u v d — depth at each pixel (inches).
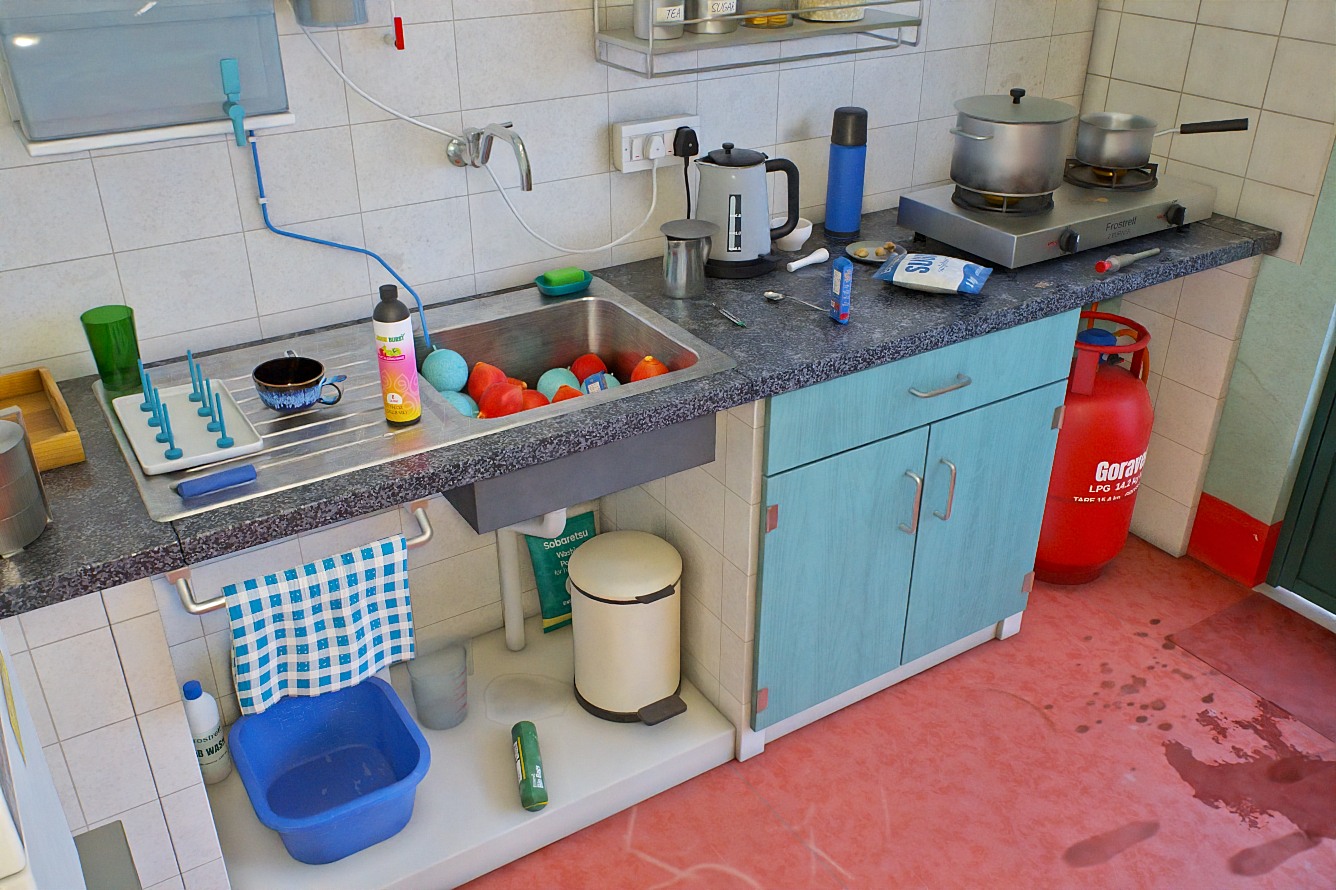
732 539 82.91
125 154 69.75
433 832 80.55
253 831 80.59
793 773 89.92
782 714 89.93
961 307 84.13
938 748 92.35
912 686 98.92
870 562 88.05
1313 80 94.34
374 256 79.68
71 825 61.49
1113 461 103.96
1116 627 106.17
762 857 82.66
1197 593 110.84
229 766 85.34
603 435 68.55
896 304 84.62
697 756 88.61
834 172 95.37
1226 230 99.88
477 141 78.47
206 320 76.42
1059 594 110.65
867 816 86.07
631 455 74.81
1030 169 89.56
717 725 90.07
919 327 80.83
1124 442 103.24
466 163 81.37
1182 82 104.13
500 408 76.90
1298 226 98.49
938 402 84.62
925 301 85.16
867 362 78.23
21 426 56.22
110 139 62.80
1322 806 87.02
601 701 89.86
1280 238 99.76
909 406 83.05
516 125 82.57
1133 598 110.11
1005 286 87.90
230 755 87.10
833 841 83.96
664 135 87.32
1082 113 113.94
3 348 70.51
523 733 86.59
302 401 67.94
